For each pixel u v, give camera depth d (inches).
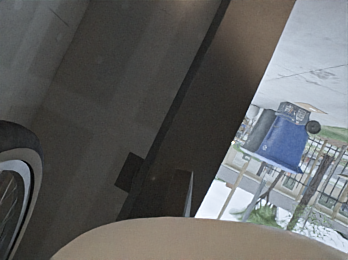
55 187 53.08
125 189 50.64
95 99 52.85
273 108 205.88
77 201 52.21
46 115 54.29
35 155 15.80
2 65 34.73
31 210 21.96
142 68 51.72
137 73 51.82
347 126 157.58
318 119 170.96
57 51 49.85
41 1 36.63
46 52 45.50
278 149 179.14
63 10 44.40
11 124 12.51
